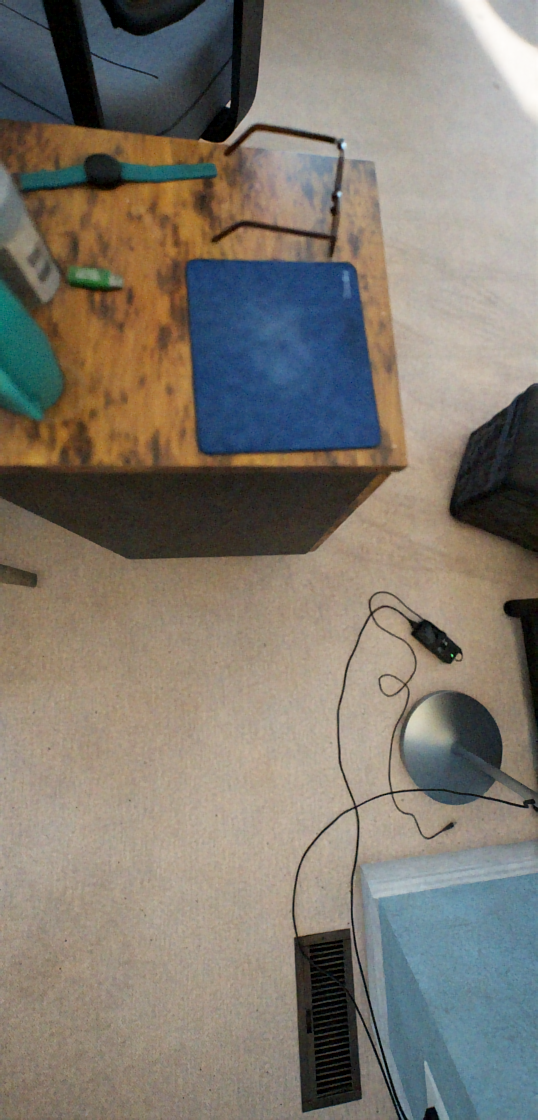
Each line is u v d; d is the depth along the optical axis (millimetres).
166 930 755
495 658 941
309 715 861
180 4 458
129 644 838
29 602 827
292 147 1138
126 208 361
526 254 1182
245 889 785
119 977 732
